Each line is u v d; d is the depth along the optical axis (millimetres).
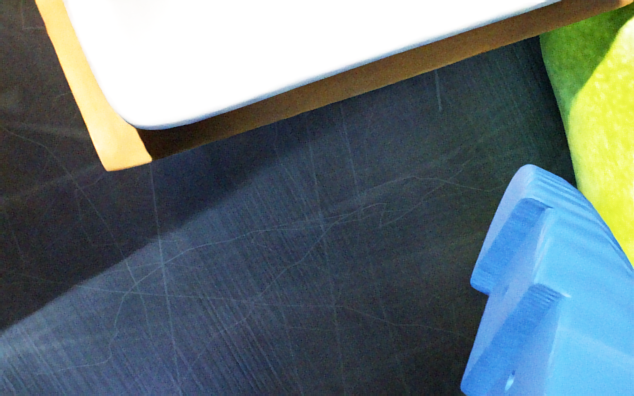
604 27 157
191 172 180
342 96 145
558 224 65
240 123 143
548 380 53
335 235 188
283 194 184
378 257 191
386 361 196
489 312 70
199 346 188
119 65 125
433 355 198
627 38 155
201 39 137
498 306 67
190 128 142
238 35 136
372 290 192
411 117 186
